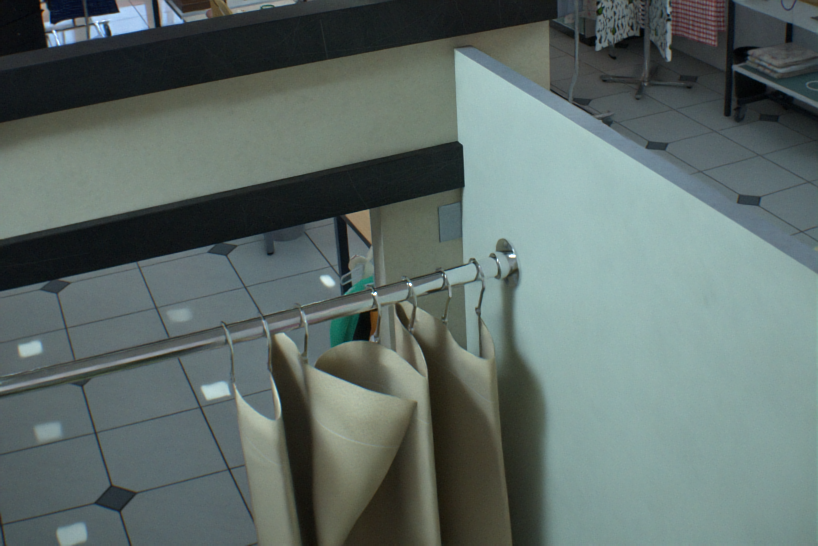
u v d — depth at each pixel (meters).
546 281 0.975
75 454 3.680
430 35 1.036
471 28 1.051
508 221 1.025
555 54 7.549
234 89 0.985
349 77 1.028
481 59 1.028
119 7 9.347
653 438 0.848
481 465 1.064
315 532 1.118
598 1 6.370
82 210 0.959
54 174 0.938
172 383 4.097
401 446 1.022
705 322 0.753
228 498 3.463
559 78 7.094
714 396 0.757
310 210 1.041
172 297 4.713
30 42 7.354
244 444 0.972
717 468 0.768
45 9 9.468
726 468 0.757
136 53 0.924
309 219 1.044
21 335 4.433
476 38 1.071
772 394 0.693
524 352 1.048
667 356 0.808
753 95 6.269
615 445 0.910
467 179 1.095
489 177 1.045
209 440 3.760
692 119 6.344
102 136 0.946
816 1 5.446
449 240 1.132
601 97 6.742
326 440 0.977
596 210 0.868
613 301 0.869
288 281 4.815
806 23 5.549
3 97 0.886
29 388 0.867
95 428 3.827
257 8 5.798
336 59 1.017
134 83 0.932
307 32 0.984
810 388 0.654
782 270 0.663
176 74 0.945
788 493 0.691
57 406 3.954
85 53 0.909
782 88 5.863
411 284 0.989
